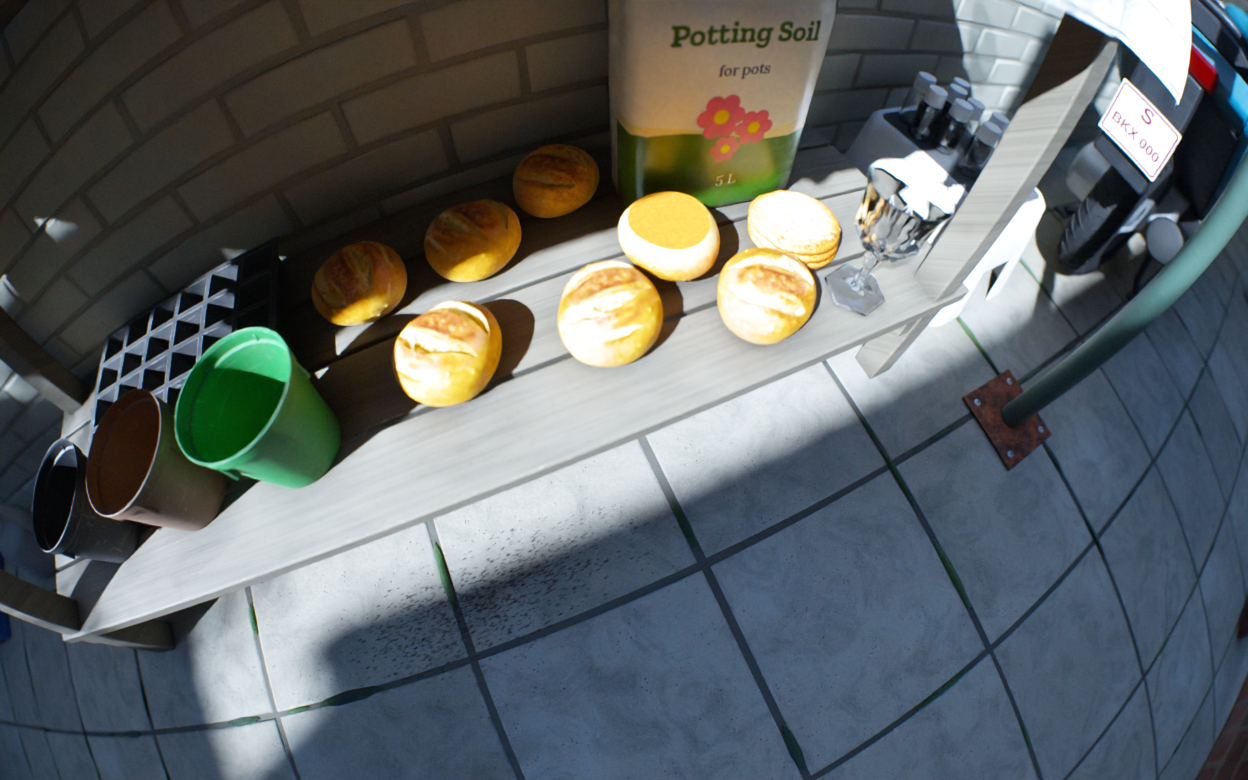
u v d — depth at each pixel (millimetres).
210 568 369
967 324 747
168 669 470
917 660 508
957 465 629
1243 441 613
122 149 309
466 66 464
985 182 382
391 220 575
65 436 427
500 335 458
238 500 403
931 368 704
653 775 460
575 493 619
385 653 518
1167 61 156
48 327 377
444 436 438
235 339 357
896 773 441
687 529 593
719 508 609
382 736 469
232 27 293
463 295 513
